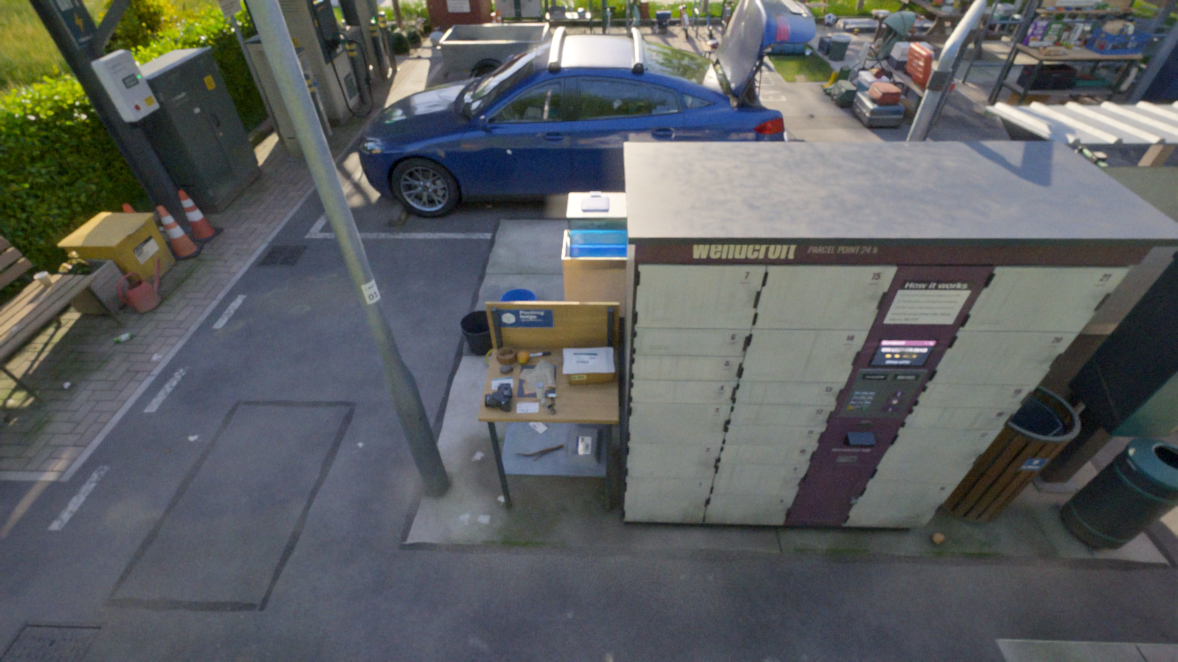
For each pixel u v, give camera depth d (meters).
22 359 4.324
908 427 2.432
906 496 2.799
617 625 2.780
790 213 1.809
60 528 3.234
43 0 4.423
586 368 2.748
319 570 3.019
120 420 3.841
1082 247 1.781
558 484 3.396
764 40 4.788
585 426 3.255
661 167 2.069
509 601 2.878
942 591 2.876
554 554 3.062
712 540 3.107
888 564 2.987
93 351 4.378
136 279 4.863
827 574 2.953
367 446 3.637
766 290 1.947
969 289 1.914
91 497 3.387
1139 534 3.089
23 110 4.963
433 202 5.822
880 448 2.541
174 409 3.908
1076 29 7.156
